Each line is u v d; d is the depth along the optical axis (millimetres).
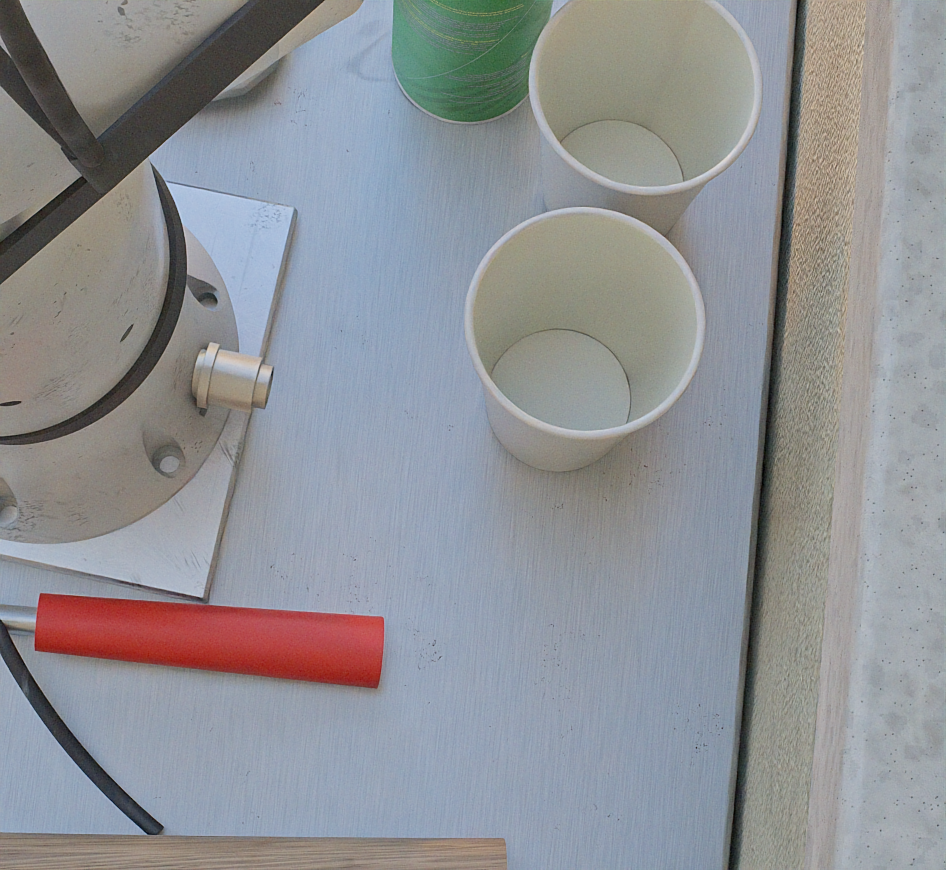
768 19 1076
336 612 1009
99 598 977
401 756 998
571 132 1051
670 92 1011
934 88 624
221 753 994
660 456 1030
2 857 947
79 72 625
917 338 609
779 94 1069
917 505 600
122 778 990
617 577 1018
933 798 584
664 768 1002
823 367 935
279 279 1029
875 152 637
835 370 906
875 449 604
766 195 1058
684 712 1007
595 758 1001
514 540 1020
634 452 1030
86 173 637
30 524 986
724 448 1033
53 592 1005
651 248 918
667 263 916
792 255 1051
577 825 995
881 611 594
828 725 613
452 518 1020
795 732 902
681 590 1018
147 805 988
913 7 629
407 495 1021
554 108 1004
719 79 966
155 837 963
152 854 953
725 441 1033
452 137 1057
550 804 996
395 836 990
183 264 885
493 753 1000
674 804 999
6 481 951
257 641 974
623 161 1049
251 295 1025
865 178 649
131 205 763
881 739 587
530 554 1019
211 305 1024
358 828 990
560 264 958
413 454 1025
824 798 606
